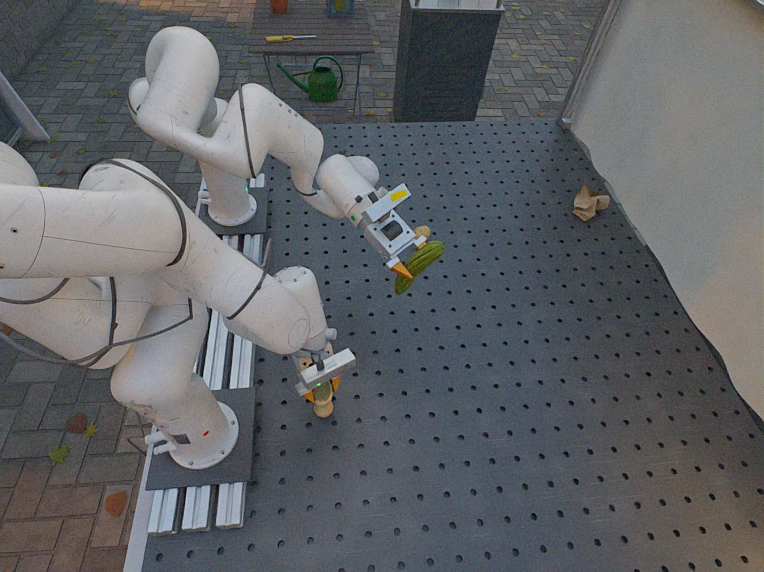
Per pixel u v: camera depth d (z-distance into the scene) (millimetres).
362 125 1543
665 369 1009
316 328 725
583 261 1200
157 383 569
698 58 1052
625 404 952
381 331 1037
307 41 2248
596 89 1437
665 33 1141
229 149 675
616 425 923
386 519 796
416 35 2333
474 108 2691
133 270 423
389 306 1081
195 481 777
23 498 1573
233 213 1145
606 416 934
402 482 836
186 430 686
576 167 1452
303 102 3216
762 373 924
